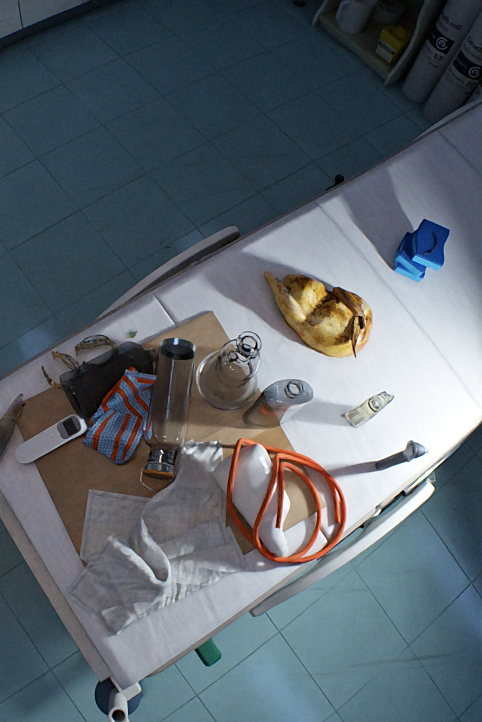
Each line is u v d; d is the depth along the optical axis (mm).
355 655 1423
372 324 1037
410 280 1102
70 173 1874
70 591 916
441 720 1362
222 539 922
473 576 1484
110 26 2123
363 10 1938
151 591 892
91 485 966
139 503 957
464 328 1072
